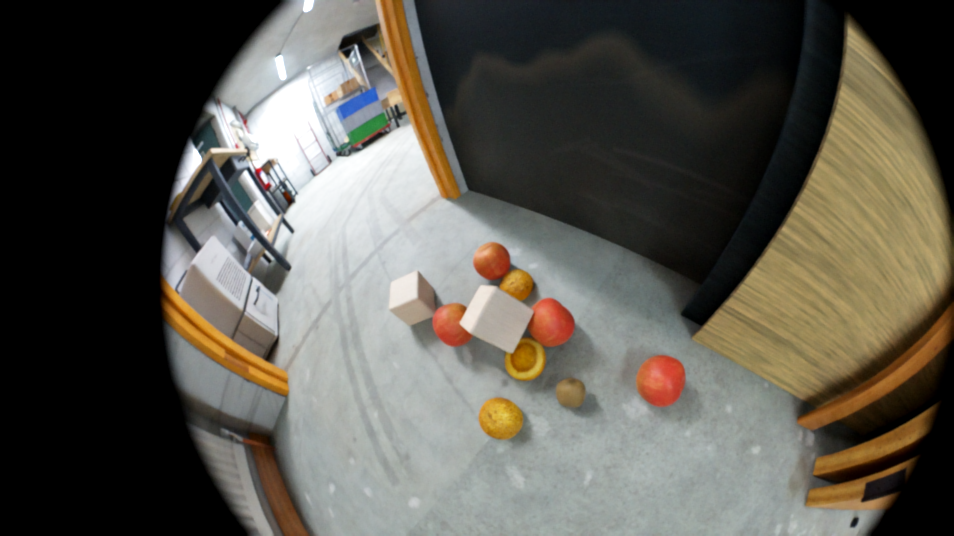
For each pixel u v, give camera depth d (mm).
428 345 415
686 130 251
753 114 166
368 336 429
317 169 2357
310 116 1583
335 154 2566
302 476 172
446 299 477
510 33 231
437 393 359
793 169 138
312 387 336
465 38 258
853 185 74
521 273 462
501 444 309
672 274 478
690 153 276
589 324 426
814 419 199
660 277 475
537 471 282
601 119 317
